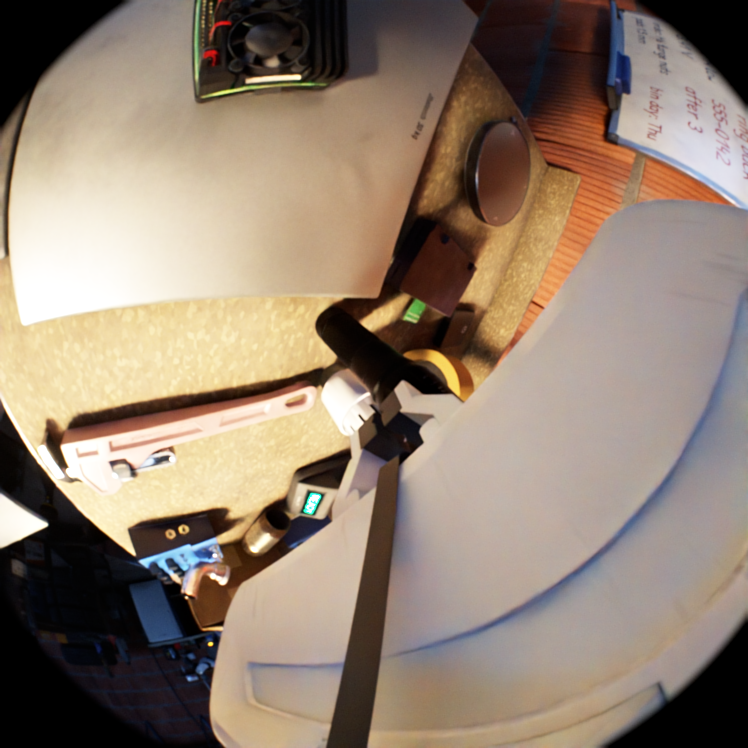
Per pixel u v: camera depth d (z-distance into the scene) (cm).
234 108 5.2
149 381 12.9
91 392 9.6
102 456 10.0
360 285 15.3
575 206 28.3
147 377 12.6
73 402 8.5
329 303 19.9
